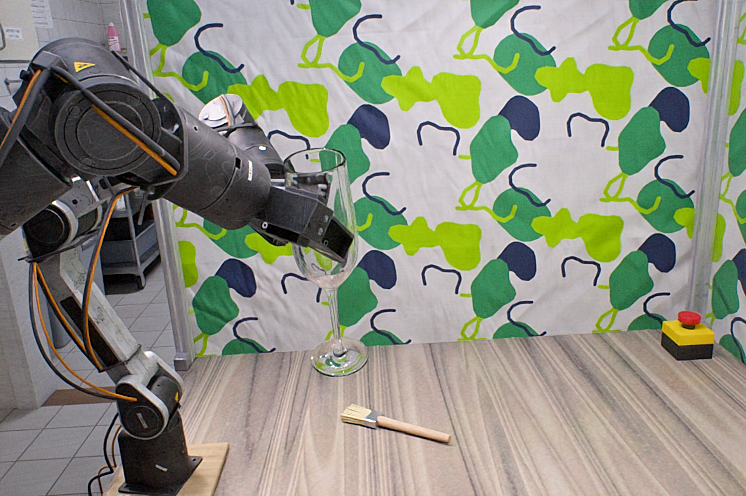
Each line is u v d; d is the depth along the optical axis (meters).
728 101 1.150
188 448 0.979
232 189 0.423
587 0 1.120
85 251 3.413
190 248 1.239
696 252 1.246
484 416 1.037
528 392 1.102
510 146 1.195
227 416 1.081
